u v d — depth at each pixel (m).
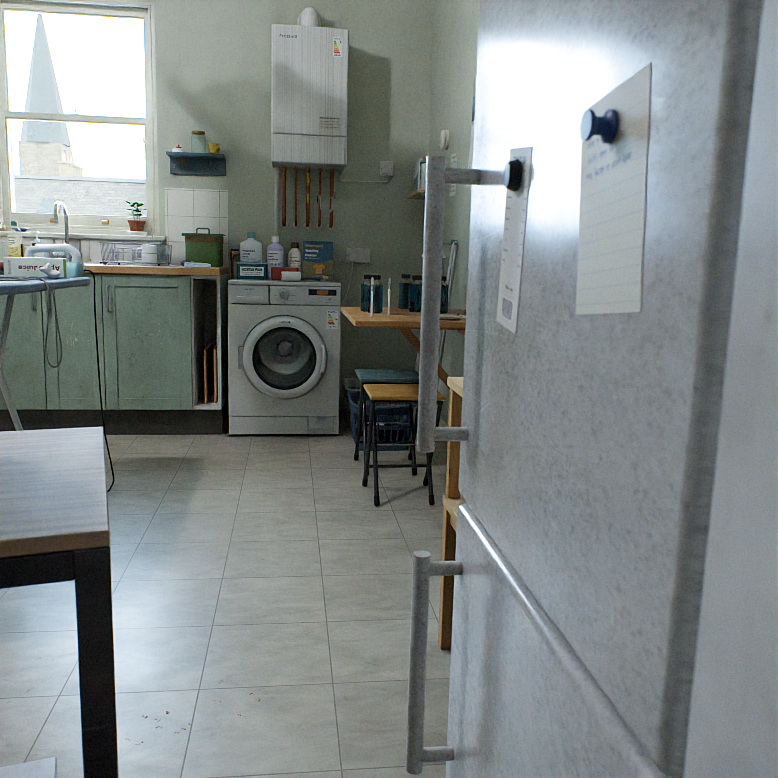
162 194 4.438
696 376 0.401
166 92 4.347
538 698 0.647
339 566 2.436
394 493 3.214
